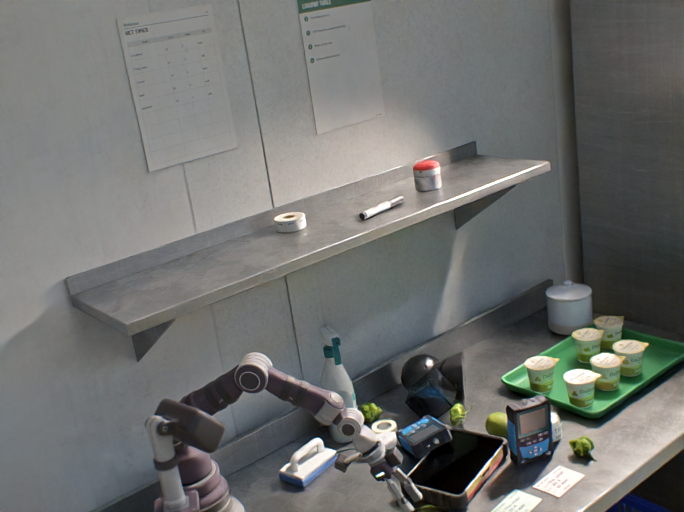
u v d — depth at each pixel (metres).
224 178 1.810
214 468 1.602
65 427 1.677
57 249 1.607
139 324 1.462
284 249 1.717
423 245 2.221
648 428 1.804
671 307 2.383
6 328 1.571
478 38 2.222
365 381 2.066
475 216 2.329
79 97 1.585
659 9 2.140
